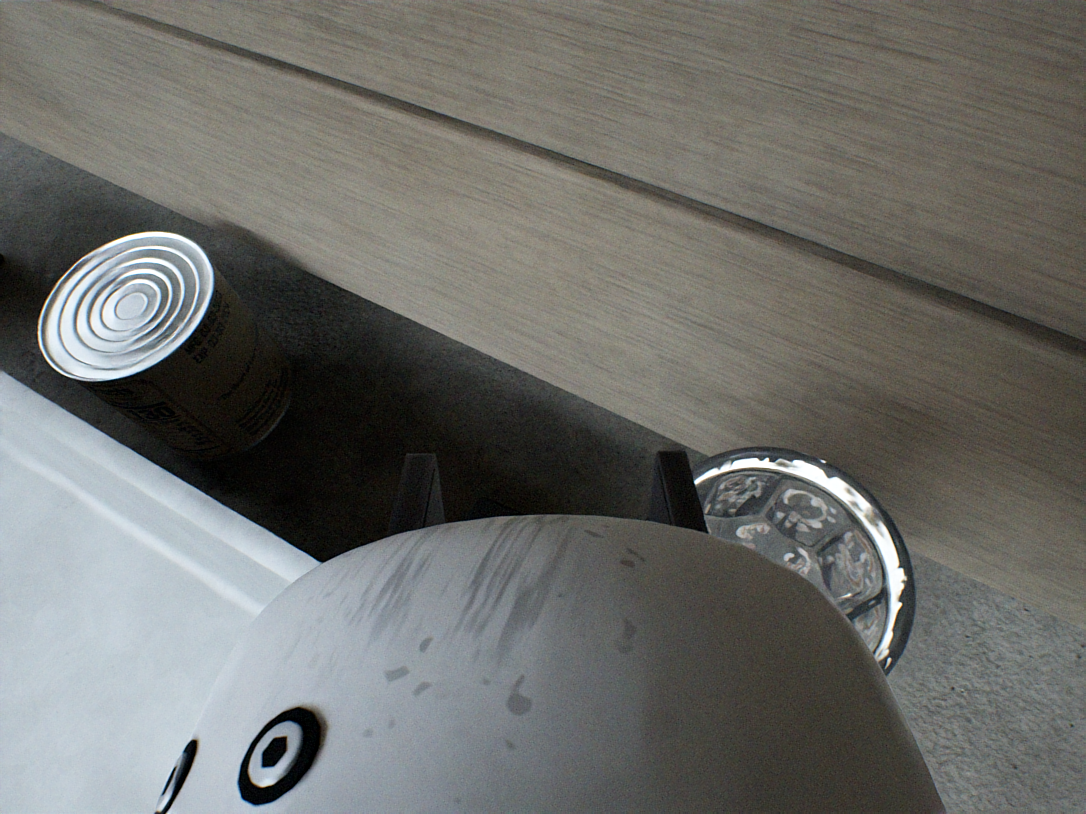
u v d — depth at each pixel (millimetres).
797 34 114
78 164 378
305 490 342
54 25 251
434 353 373
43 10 245
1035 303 133
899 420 188
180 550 323
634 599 57
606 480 332
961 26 99
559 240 201
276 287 403
